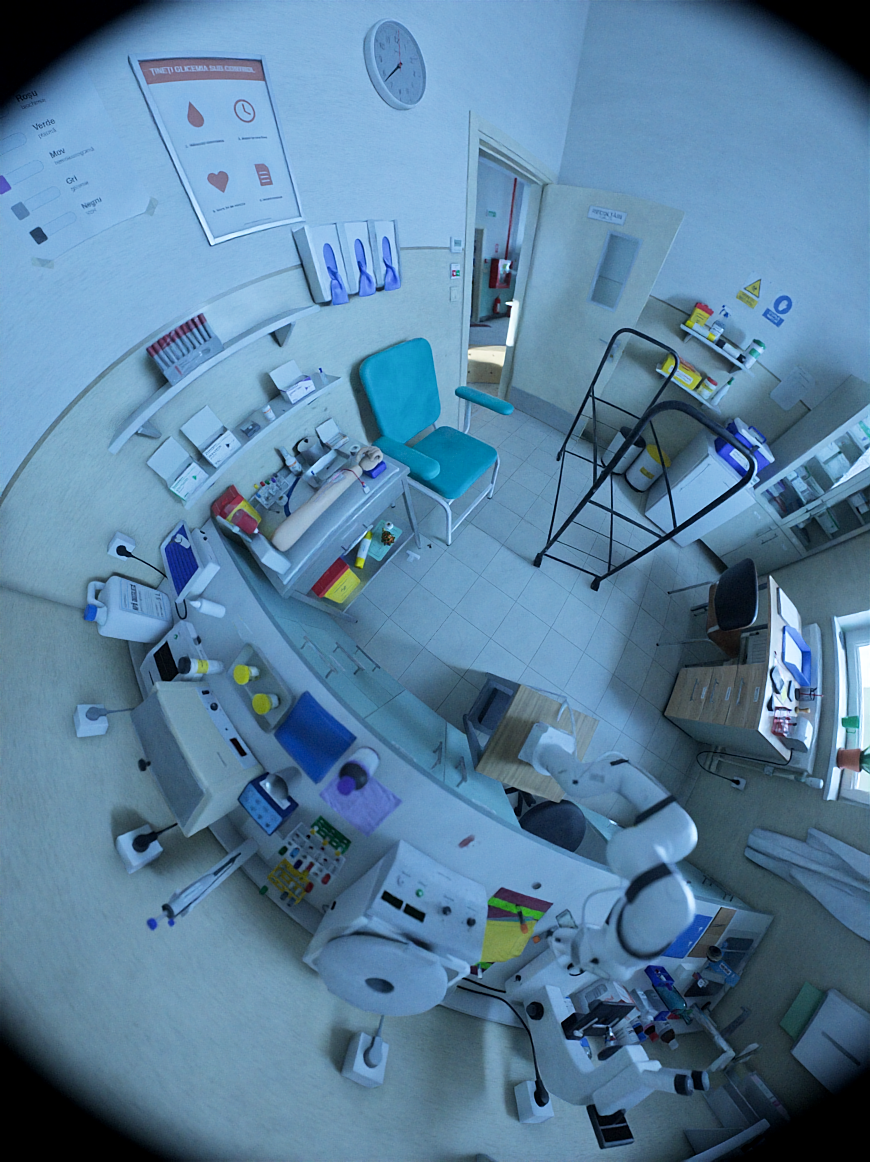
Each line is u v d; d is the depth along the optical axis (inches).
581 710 48.41
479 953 5.58
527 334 57.98
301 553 29.29
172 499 19.77
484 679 51.82
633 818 35.67
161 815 7.48
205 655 18.86
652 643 53.68
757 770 21.31
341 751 16.61
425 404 45.00
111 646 13.66
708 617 39.23
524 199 60.85
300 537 30.20
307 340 22.28
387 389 35.70
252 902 6.88
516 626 56.26
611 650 53.53
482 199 54.01
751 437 28.83
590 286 33.86
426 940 6.02
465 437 51.96
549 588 59.74
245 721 17.15
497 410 43.47
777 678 20.82
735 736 25.24
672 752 41.59
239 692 17.18
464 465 48.19
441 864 12.69
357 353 30.09
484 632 55.77
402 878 9.91
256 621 21.08
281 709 17.98
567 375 62.36
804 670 20.03
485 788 23.46
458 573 61.08
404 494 41.34
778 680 20.60
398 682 47.50
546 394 74.01
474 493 70.42
